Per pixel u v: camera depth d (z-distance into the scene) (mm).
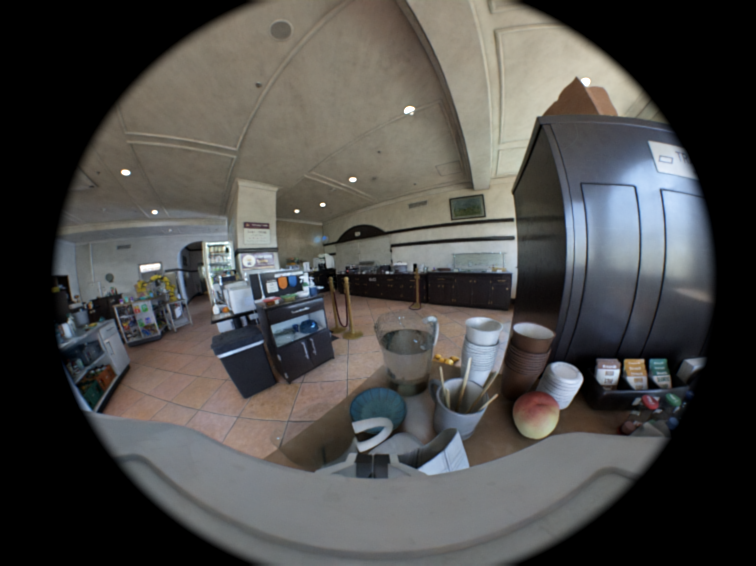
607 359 148
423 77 754
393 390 278
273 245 2883
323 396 1076
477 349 247
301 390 1120
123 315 907
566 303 228
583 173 154
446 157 2180
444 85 811
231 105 667
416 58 553
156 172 870
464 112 1026
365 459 57
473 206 3184
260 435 617
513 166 2103
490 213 3017
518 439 138
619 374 118
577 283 209
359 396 270
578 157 148
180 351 1302
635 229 109
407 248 4379
